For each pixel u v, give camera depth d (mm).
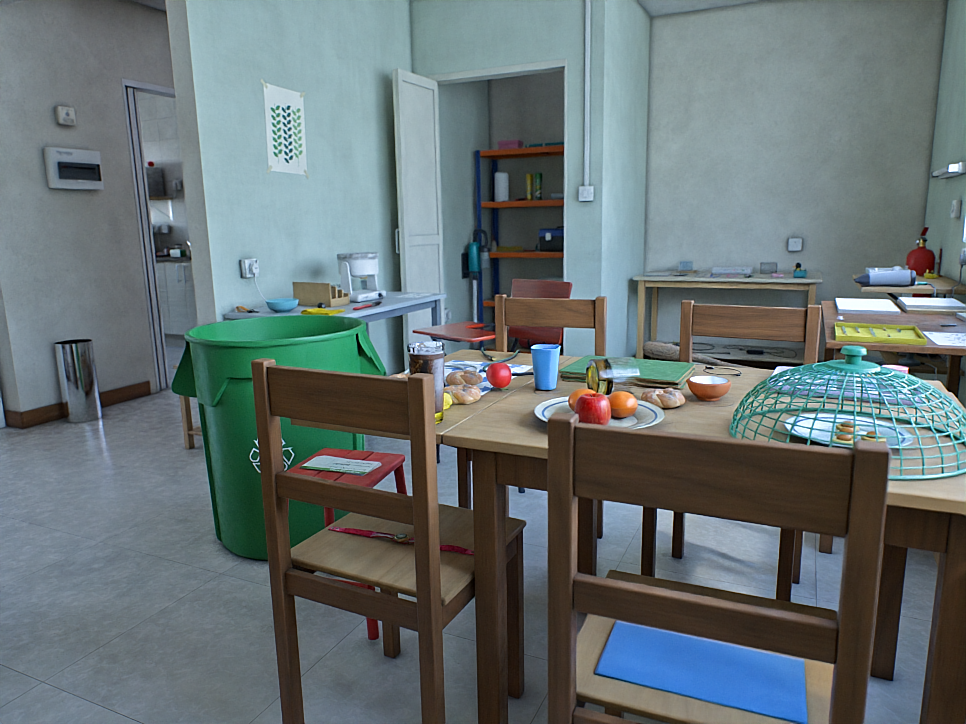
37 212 4013
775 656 1080
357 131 4092
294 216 3642
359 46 4055
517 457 1273
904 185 4578
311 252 3786
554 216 5641
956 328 2405
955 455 1114
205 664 1817
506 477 1290
